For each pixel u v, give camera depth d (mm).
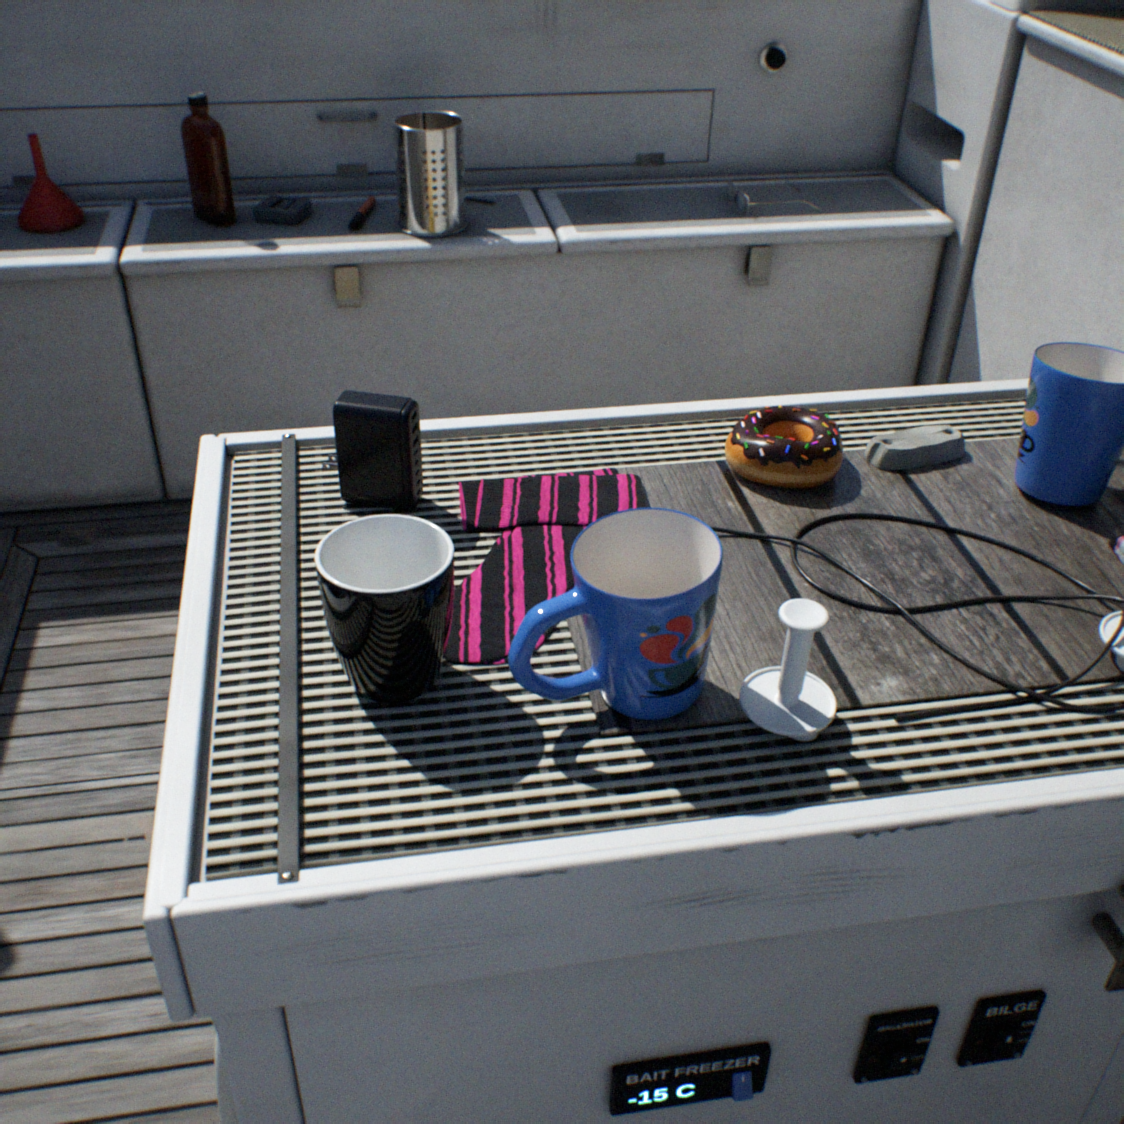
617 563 767
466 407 2292
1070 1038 897
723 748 746
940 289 2321
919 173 2363
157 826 678
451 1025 754
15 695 1836
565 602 710
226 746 740
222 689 782
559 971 741
